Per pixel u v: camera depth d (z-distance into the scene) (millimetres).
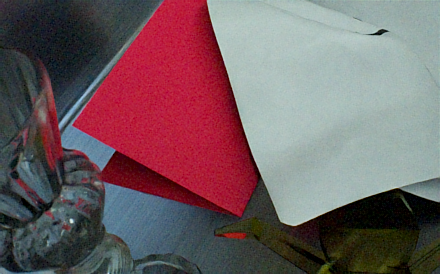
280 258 319
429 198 303
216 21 370
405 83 348
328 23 391
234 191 350
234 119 375
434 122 326
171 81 377
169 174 345
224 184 351
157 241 347
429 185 311
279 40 353
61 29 433
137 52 381
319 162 312
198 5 413
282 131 339
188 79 381
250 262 322
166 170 346
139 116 359
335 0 409
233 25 366
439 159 309
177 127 362
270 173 315
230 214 347
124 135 350
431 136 318
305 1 403
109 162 400
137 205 369
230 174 355
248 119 345
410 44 382
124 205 372
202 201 358
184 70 384
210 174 352
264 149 331
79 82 451
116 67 371
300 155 322
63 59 437
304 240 323
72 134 429
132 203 371
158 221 357
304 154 322
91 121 349
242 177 356
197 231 345
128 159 397
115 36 476
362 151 312
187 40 396
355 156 309
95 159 406
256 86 350
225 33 366
